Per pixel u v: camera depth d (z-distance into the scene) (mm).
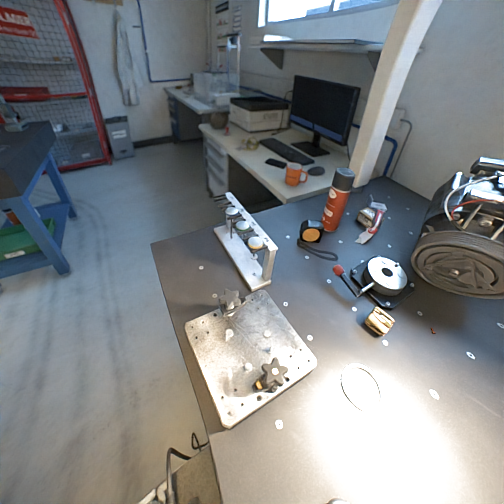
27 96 2155
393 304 525
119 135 2934
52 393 972
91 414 916
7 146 1137
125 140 3008
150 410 932
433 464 329
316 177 1214
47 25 2269
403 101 1071
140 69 2876
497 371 427
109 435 867
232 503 291
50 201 2256
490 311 525
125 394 976
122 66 2674
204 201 2313
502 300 552
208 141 1955
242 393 348
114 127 2848
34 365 1058
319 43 1065
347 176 641
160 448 840
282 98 1913
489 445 352
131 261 1656
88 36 2448
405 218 838
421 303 537
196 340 422
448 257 498
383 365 423
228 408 330
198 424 899
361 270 616
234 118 1918
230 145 1550
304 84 1405
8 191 991
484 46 809
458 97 884
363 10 1188
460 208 529
